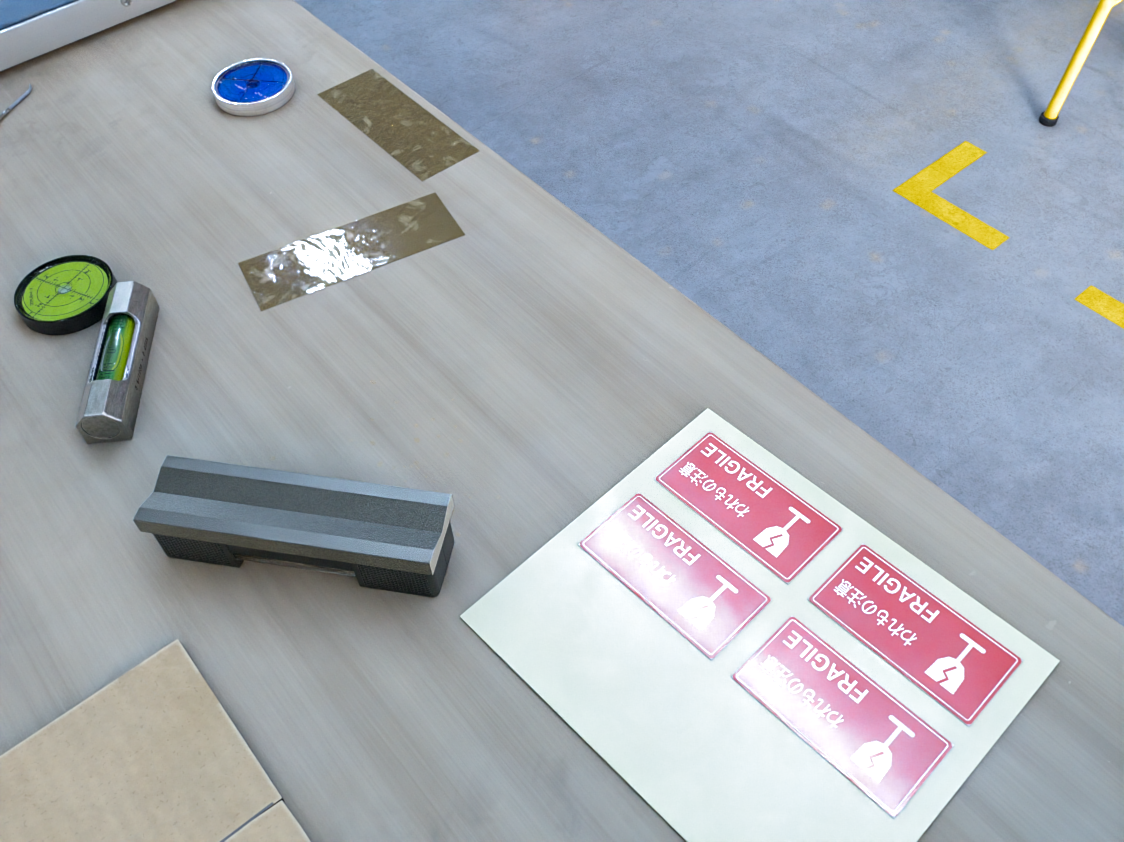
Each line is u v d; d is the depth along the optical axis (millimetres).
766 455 561
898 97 2094
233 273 668
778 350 1678
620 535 531
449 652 496
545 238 679
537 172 1985
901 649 487
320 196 714
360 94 787
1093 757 454
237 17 863
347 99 784
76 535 546
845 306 1734
